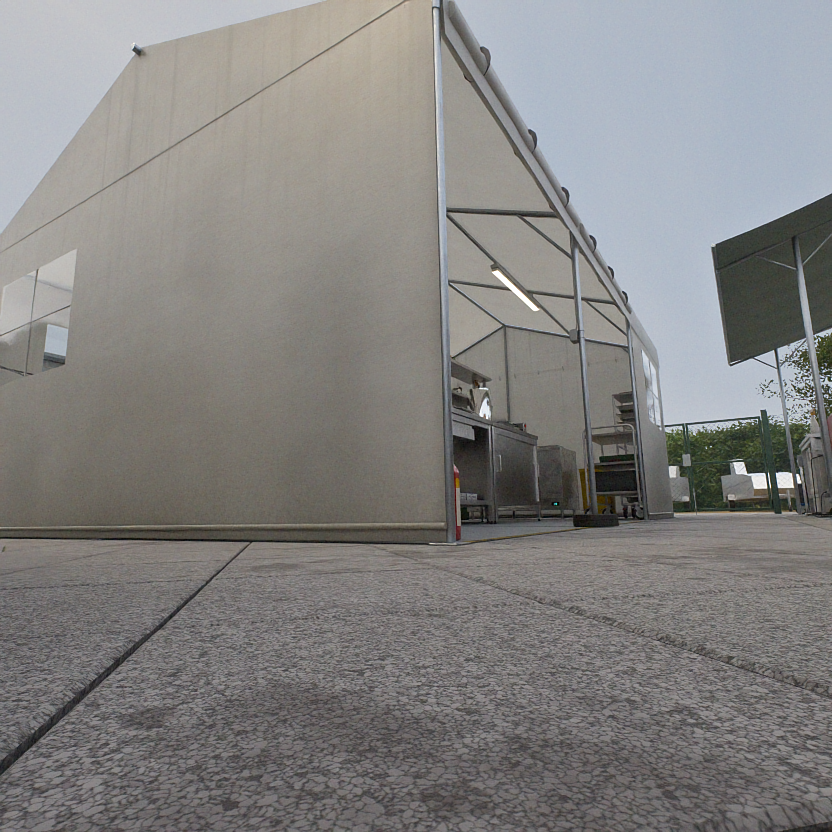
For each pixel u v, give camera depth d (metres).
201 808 0.181
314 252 2.134
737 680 0.306
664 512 5.700
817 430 5.590
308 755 0.219
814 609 0.517
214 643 0.419
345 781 0.197
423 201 1.889
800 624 0.450
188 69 2.886
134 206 2.999
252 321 2.280
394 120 2.016
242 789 0.193
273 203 2.315
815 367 4.348
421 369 1.791
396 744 0.228
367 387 1.899
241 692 0.300
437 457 1.711
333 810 0.178
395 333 1.868
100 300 3.047
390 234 1.944
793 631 0.425
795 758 0.210
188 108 2.830
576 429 7.252
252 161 2.452
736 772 0.199
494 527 3.431
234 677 0.328
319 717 0.260
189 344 2.511
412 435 1.772
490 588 0.695
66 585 0.817
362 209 2.035
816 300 6.274
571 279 5.016
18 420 3.349
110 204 3.154
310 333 2.080
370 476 1.839
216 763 0.214
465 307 7.204
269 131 2.416
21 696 0.301
